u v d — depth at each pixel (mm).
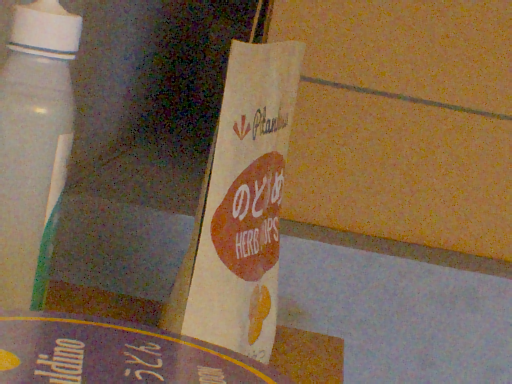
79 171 1027
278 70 658
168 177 1043
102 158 1077
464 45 920
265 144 648
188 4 1505
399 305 892
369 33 920
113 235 899
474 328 891
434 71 922
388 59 921
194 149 1244
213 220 606
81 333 481
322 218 947
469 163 940
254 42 1056
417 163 940
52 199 588
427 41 920
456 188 943
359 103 935
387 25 919
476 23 919
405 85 923
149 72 1302
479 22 918
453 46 920
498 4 917
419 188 943
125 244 899
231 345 627
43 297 607
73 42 594
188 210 914
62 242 902
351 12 918
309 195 945
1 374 418
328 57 922
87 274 904
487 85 923
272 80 651
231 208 617
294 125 938
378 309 894
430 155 940
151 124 1394
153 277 901
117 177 996
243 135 615
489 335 891
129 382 435
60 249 903
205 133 1390
